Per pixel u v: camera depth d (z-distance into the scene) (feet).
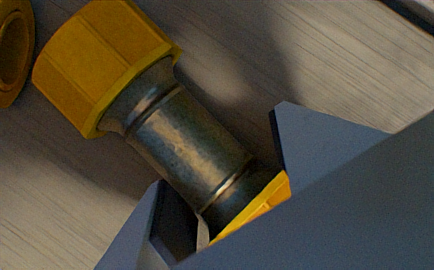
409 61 0.590
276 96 0.607
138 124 0.550
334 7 0.597
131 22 0.552
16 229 0.647
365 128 0.428
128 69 0.531
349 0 0.595
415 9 0.625
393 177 0.256
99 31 0.538
